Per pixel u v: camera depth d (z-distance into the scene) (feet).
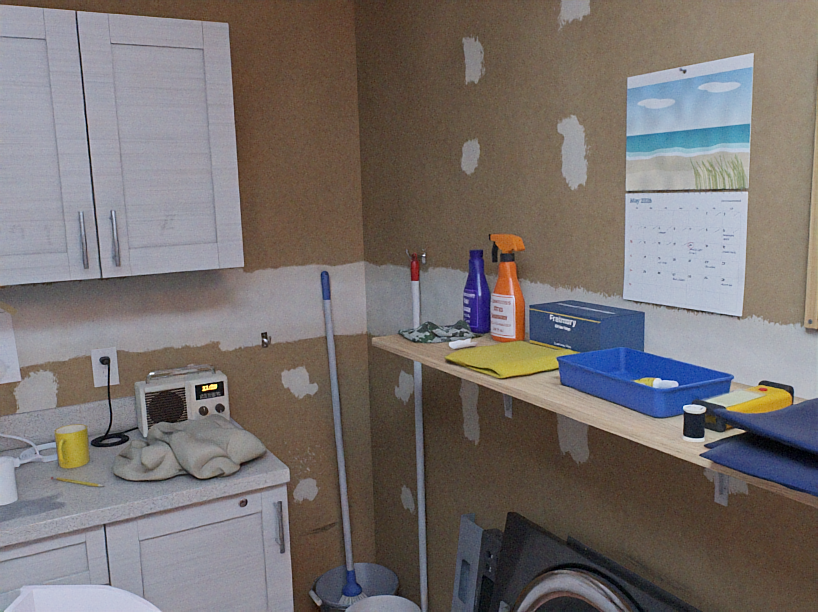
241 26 7.559
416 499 8.054
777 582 4.273
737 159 4.200
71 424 7.182
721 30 4.217
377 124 7.937
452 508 7.402
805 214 3.898
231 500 6.147
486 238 6.417
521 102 5.818
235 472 6.211
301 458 8.494
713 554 4.650
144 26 6.113
